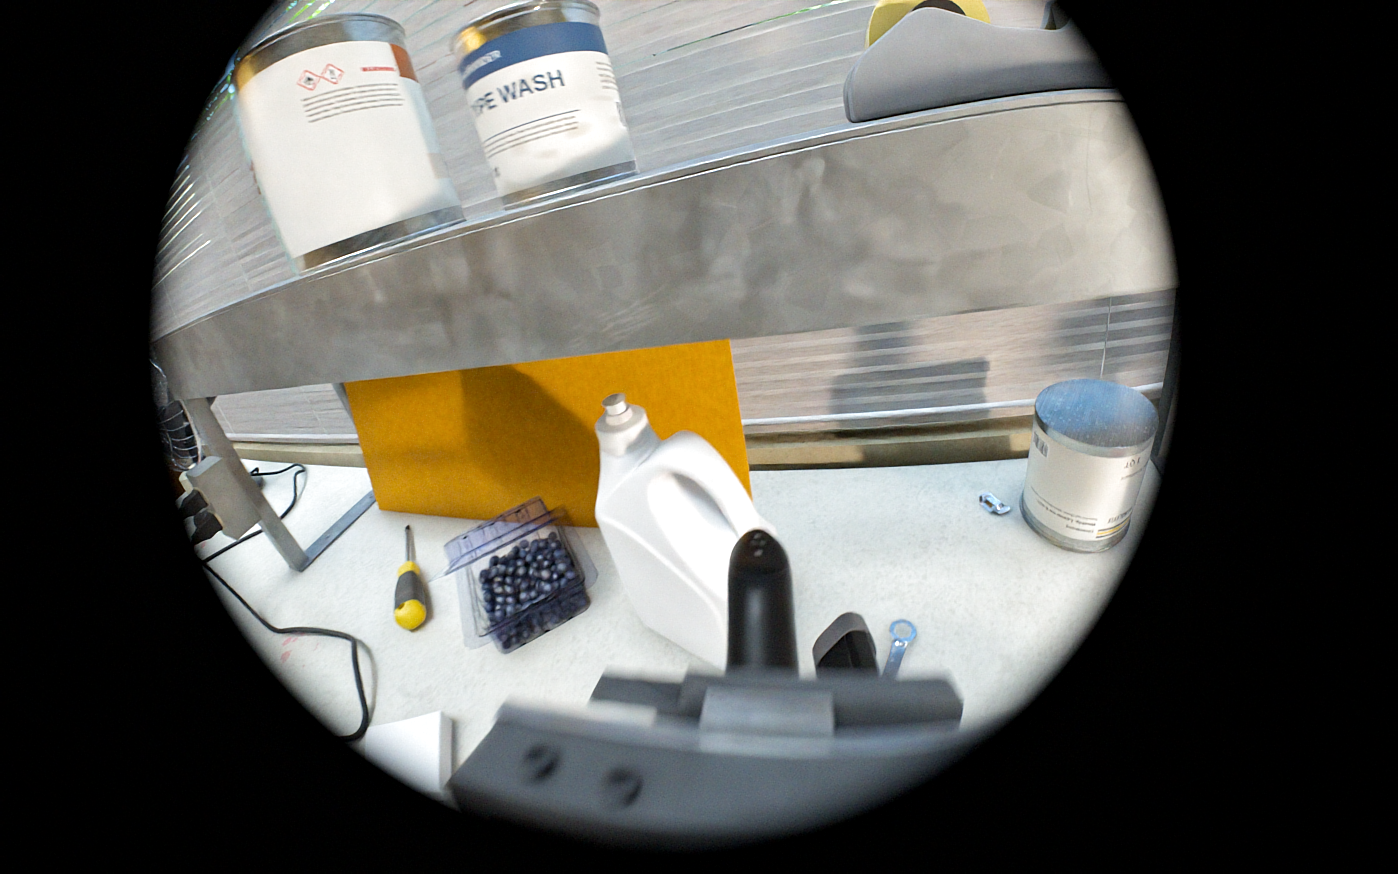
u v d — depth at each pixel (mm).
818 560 433
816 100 427
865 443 544
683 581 317
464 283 254
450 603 487
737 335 222
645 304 228
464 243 243
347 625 477
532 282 241
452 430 606
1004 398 496
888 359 517
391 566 564
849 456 556
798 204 188
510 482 587
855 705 71
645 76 459
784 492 532
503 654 413
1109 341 438
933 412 523
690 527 320
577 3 275
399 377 624
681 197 201
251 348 352
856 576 405
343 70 314
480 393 577
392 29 353
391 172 352
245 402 994
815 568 425
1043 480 364
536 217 224
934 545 409
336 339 309
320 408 888
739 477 480
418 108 379
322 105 311
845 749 65
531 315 251
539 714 77
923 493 472
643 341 238
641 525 327
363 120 331
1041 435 360
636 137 490
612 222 215
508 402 565
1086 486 325
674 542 312
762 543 205
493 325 262
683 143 480
